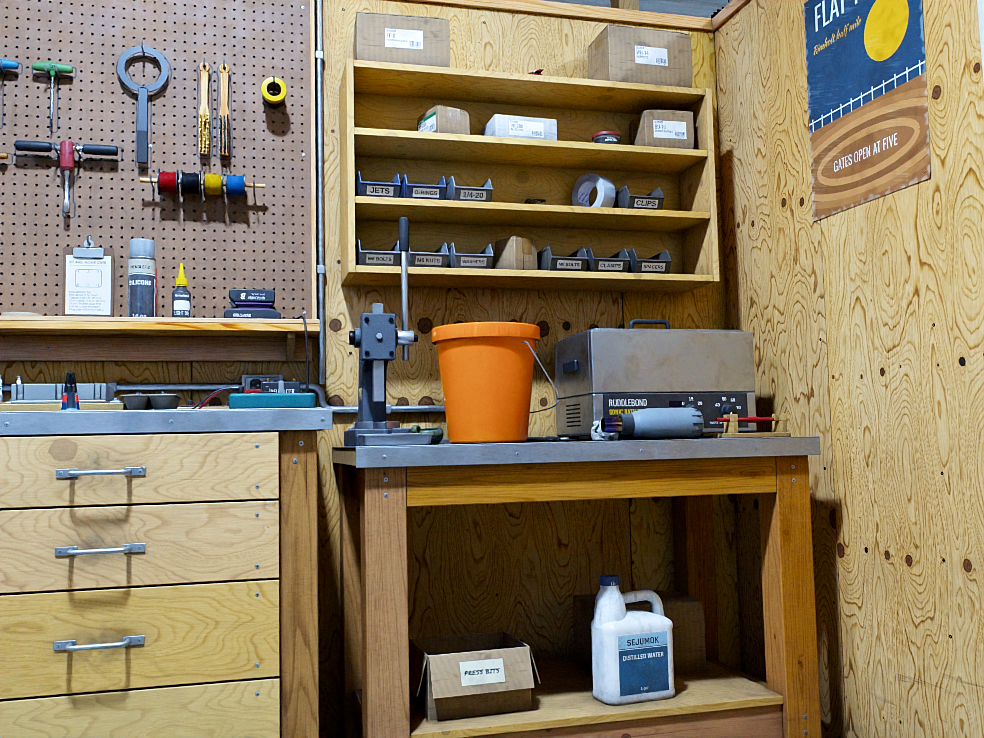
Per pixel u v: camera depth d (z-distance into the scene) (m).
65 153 2.327
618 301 2.753
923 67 2.007
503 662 2.077
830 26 2.327
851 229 2.249
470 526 2.584
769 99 2.603
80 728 1.715
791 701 2.153
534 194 2.699
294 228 2.502
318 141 2.540
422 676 2.034
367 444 1.971
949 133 1.934
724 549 2.774
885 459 2.130
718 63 2.885
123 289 2.379
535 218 2.583
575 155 2.608
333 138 2.575
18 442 1.728
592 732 2.046
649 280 2.579
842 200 2.280
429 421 2.579
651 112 2.642
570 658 2.583
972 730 1.875
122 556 1.757
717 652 2.639
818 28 2.376
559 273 2.499
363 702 1.968
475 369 2.121
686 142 2.658
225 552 1.805
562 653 2.621
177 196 2.432
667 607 2.402
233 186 2.402
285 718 1.828
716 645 2.640
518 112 2.707
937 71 1.968
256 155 2.493
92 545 1.746
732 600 2.767
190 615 1.779
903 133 2.068
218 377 2.445
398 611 1.941
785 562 2.178
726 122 2.838
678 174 2.818
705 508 2.666
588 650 2.414
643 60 2.628
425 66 2.451
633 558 2.699
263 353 2.460
